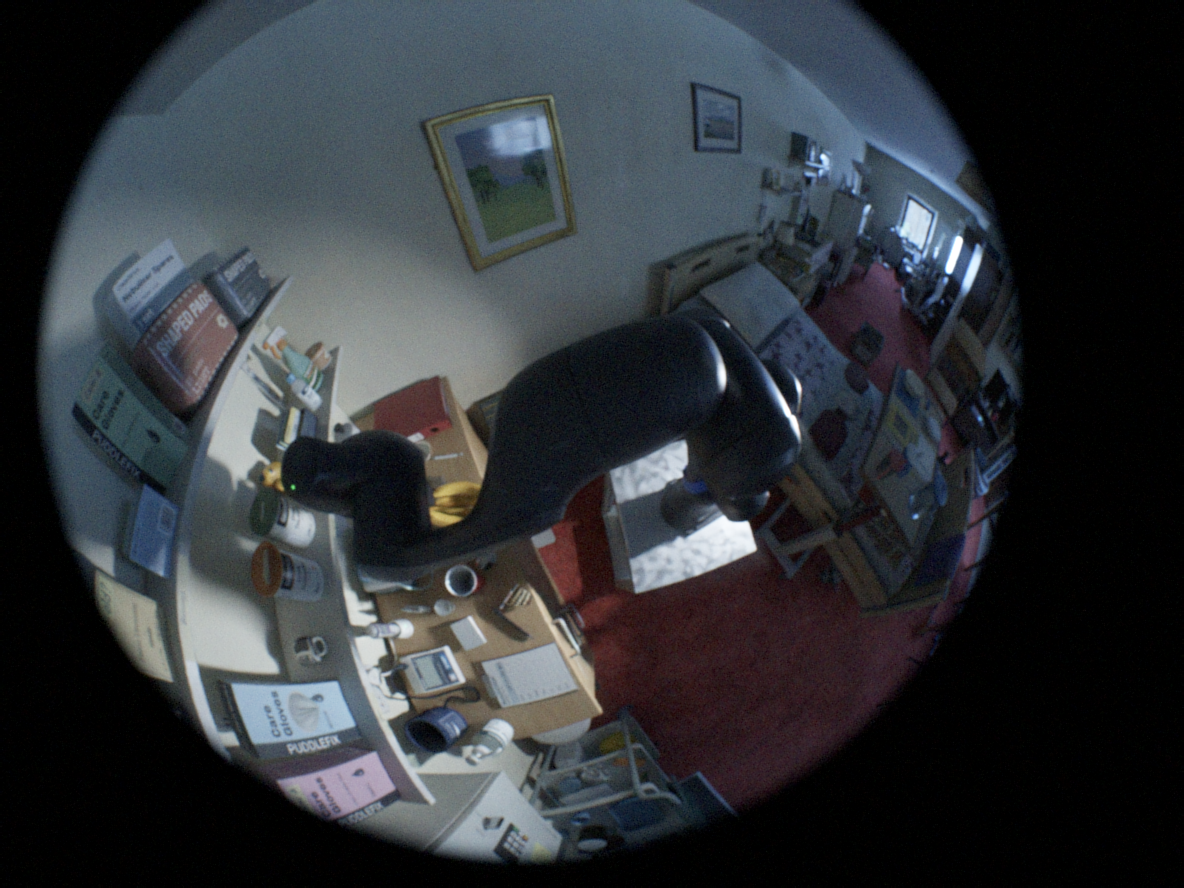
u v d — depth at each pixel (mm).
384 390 1103
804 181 1338
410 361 1075
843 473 629
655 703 618
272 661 169
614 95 668
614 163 866
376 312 886
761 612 778
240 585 235
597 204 964
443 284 937
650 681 726
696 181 1039
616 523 1259
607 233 1070
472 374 1261
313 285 717
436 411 987
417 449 314
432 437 973
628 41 504
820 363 951
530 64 527
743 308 1136
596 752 409
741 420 188
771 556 968
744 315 1123
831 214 1885
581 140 767
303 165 480
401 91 469
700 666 700
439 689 394
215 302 314
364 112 467
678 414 170
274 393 638
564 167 801
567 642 599
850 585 442
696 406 169
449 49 421
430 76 468
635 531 695
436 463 898
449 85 509
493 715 336
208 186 323
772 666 509
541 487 189
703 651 757
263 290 509
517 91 586
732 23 372
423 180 683
